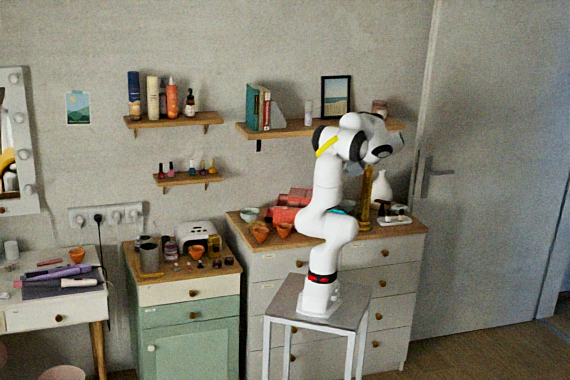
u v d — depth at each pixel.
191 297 3.195
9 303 2.860
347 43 3.342
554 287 4.333
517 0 3.320
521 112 3.624
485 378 3.834
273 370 3.543
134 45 3.030
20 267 3.135
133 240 3.421
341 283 3.087
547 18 3.418
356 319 2.825
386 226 3.430
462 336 4.200
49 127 3.072
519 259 4.100
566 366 3.964
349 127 2.668
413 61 3.498
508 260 4.075
